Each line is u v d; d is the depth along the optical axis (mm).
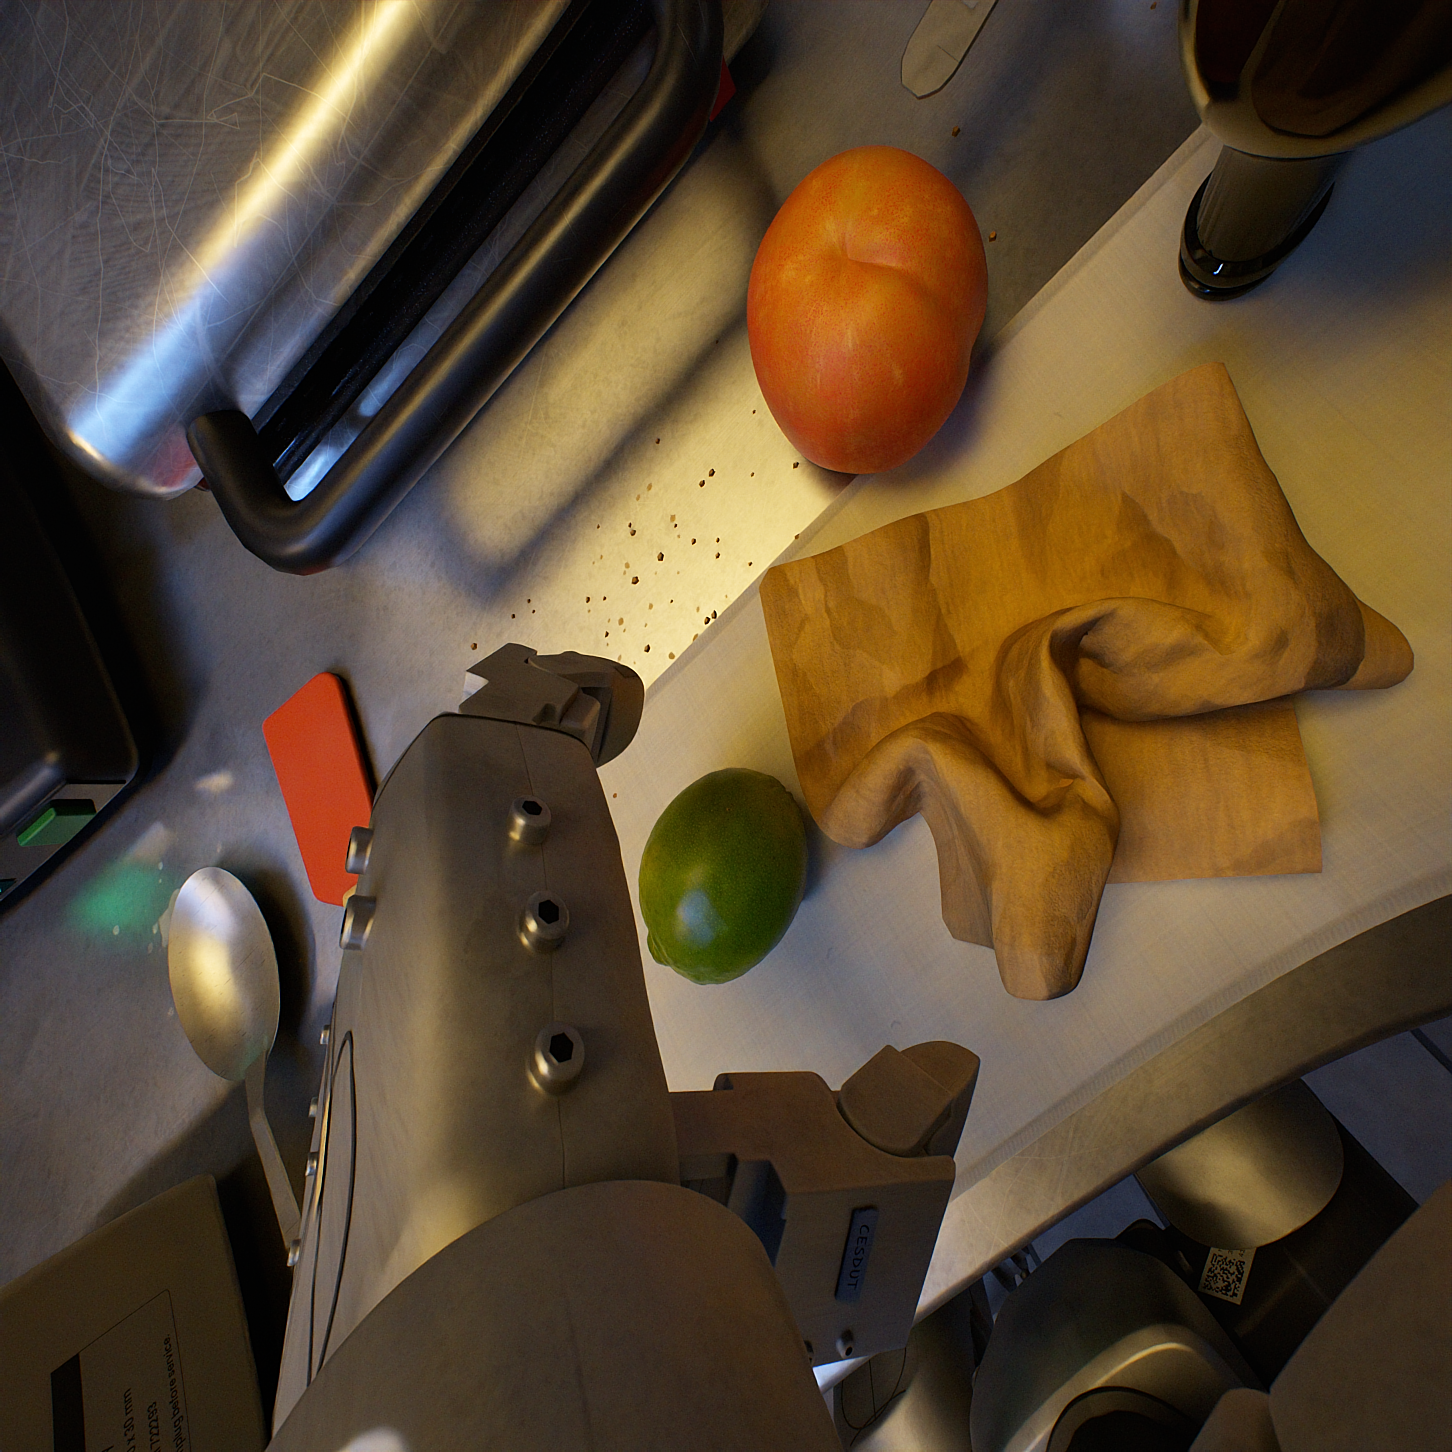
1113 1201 1046
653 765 333
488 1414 62
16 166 298
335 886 377
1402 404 260
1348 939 252
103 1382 329
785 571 300
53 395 290
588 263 264
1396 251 265
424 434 275
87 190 290
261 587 418
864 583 292
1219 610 230
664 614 339
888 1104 139
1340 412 264
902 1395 471
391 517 393
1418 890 249
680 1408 63
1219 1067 260
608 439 355
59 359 290
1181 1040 264
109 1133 416
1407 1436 56
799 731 293
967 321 259
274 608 413
